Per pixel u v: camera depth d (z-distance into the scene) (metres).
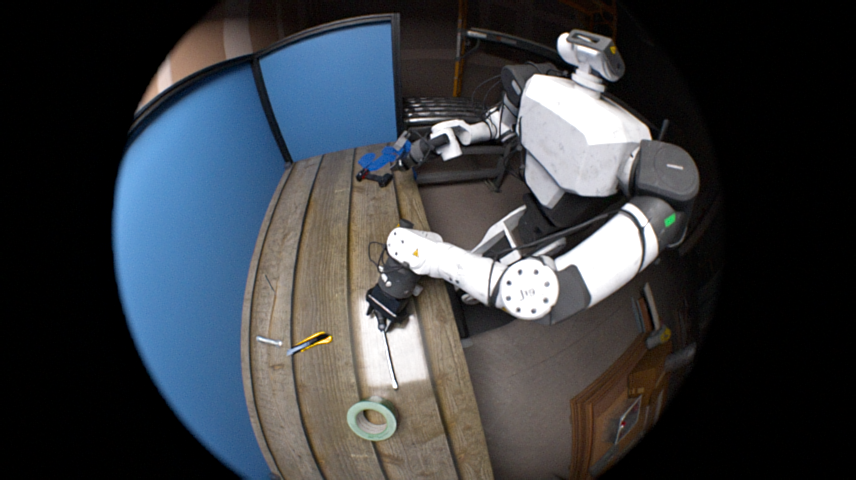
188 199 0.268
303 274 0.582
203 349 0.205
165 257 0.158
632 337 0.802
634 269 0.122
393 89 0.832
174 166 0.183
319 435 0.258
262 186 0.731
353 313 0.515
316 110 0.813
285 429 0.237
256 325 0.447
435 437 0.291
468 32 1.225
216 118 0.335
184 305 0.196
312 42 0.492
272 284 0.548
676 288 0.854
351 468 0.190
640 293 1.052
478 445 0.261
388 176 0.840
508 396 0.804
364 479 0.163
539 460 0.366
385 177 0.835
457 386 0.390
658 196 0.093
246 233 0.590
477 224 1.625
